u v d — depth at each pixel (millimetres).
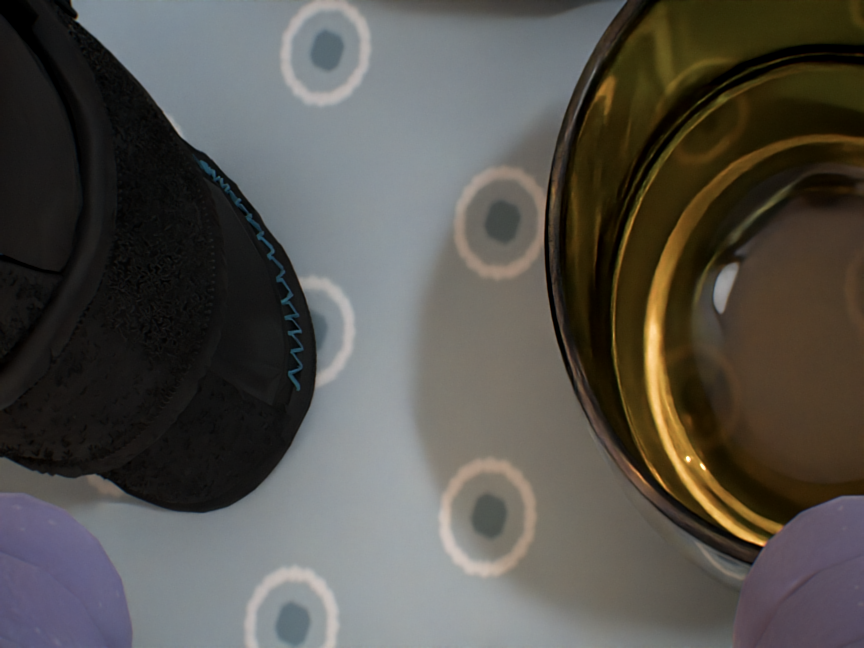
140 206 278
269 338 336
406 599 343
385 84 358
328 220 357
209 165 355
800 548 101
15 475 362
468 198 352
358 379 351
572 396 343
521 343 346
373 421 349
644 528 337
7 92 223
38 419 280
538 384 344
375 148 357
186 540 353
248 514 352
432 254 352
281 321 343
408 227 353
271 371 337
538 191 349
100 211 265
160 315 288
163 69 368
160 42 369
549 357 344
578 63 351
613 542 337
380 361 351
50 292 256
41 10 271
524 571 340
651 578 335
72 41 272
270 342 336
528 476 342
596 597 337
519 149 351
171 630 352
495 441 344
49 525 102
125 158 275
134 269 276
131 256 275
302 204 358
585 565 338
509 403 345
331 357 353
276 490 351
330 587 347
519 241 349
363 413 350
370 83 359
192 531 353
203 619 351
